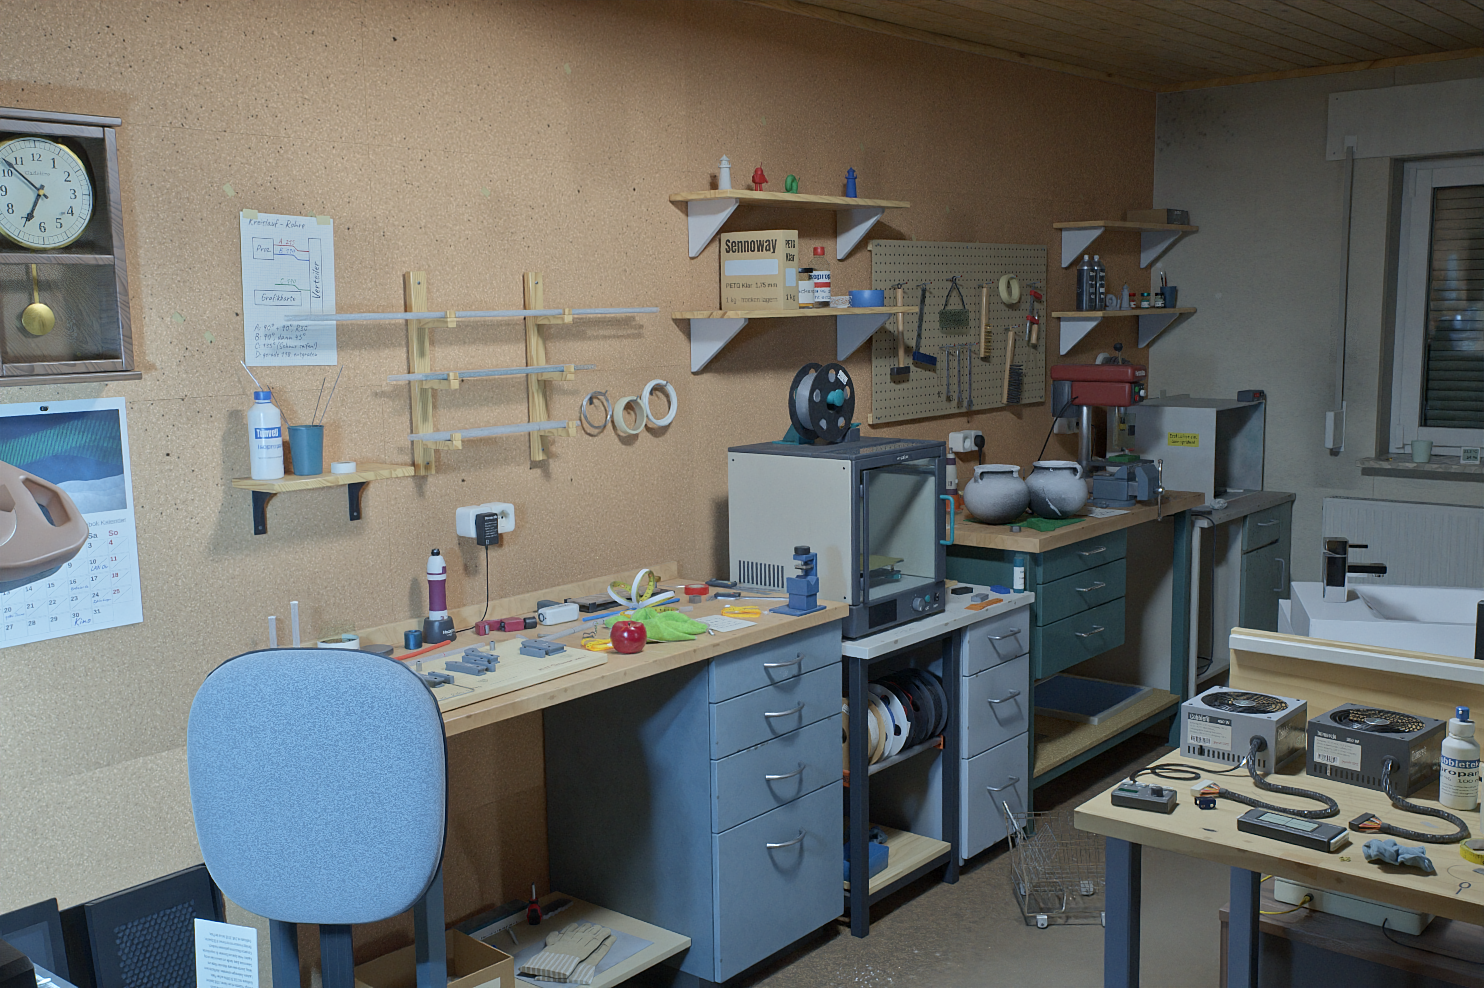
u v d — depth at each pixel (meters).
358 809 2.372
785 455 3.675
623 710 3.397
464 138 3.269
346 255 3.056
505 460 3.434
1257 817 2.048
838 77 4.308
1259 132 5.703
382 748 2.348
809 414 3.702
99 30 2.631
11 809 2.618
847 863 3.732
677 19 3.765
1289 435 5.767
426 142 3.191
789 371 4.238
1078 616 4.455
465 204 3.285
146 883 2.813
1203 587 5.561
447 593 3.332
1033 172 5.233
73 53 2.599
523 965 3.166
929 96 4.683
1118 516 4.573
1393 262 5.556
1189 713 2.359
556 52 3.458
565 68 3.483
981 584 4.388
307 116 2.962
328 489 3.067
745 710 3.297
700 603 3.570
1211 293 5.895
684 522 3.937
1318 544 5.747
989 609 3.992
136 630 2.768
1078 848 4.263
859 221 4.295
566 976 3.121
